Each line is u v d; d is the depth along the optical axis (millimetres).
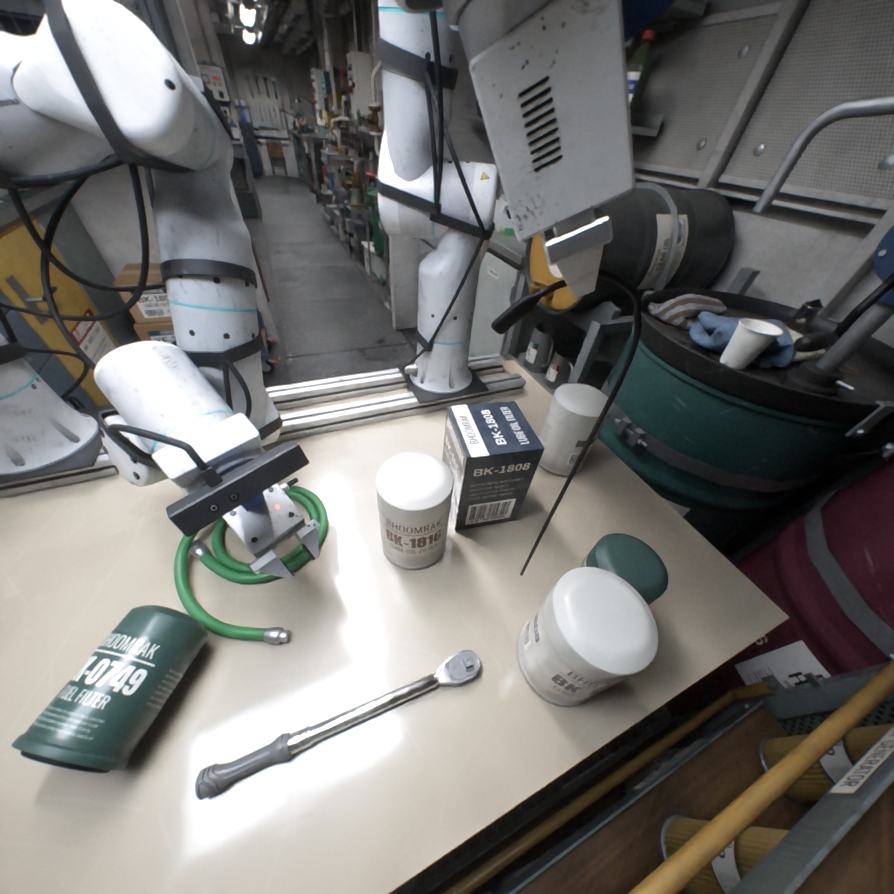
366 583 510
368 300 3174
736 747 598
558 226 161
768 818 537
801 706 590
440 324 691
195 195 404
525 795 360
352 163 4354
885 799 282
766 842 373
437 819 343
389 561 538
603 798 808
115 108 300
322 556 536
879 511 598
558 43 122
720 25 1084
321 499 614
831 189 948
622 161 141
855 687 516
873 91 849
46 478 579
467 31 135
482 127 2080
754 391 666
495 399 885
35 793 334
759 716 634
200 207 402
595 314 1153
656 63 1268
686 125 1229
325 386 798
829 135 930
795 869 247
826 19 891
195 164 385
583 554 575
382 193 554
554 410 628
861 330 614
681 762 569
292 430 712
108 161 321
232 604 474
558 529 608
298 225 4992
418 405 796
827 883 247
